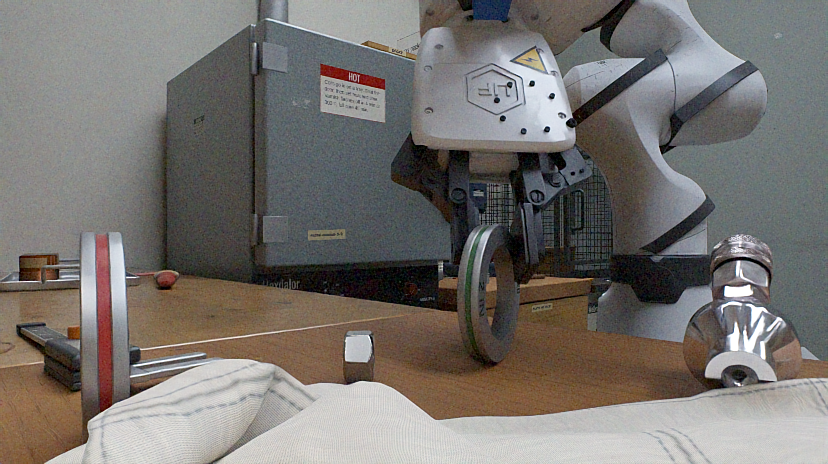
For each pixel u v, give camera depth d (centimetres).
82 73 134.5
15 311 52.9
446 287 142.6
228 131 112.5
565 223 181.0
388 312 51.9
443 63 34.1
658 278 62.1
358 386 11.2
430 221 129.5
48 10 129.4
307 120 106.8
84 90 134.9
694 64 62.8
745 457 12.8
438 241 131.3
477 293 27.2
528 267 30.0
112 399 14.7
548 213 241.3
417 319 47.3
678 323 61.6
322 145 109.1
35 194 127.9
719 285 24.0
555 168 36.1
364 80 116.3
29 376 27.6
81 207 134.5
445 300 142.3
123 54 141.0
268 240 101.0
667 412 20.3
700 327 22.8
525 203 31.2
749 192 180.8
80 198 134.4
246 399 11.4
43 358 31.9
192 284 84.8
